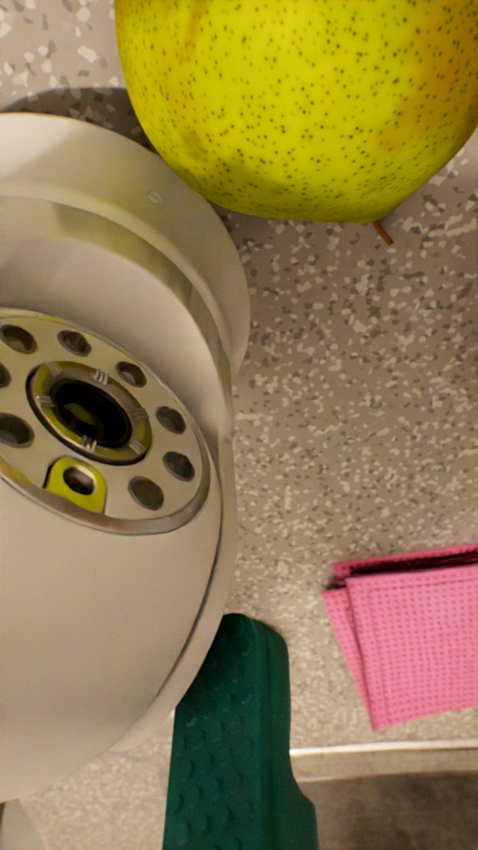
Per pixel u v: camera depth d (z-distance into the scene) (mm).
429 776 876
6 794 102
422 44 113
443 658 367
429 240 216
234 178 130
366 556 321
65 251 131
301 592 337
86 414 109
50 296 137
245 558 318
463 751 445
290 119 117
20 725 92
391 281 225
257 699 117
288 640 365
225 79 116
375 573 314
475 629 349
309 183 126
